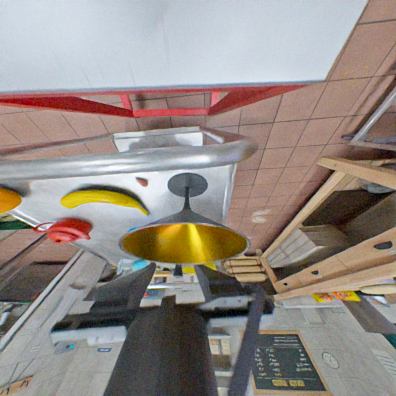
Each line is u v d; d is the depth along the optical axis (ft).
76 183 0.806
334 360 5.536
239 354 0.230
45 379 5.095
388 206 3.761
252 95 0.704
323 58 0.415
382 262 2.339
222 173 0.753
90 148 3.057
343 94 2.319
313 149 3.101
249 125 2.696
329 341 6.034
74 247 7.621
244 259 8.393
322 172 3.608
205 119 2.613
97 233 1.309
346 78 2.162
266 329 6.532
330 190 3.391
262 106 2.449
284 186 4.004
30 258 9.085
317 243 4.159
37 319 5.056
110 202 0.805
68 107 1.025
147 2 0.339
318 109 2.488
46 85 0.461
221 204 0.968
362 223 4.412
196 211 1.033
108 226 1.205
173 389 0.183
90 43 0.390
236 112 2.519
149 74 0.441
